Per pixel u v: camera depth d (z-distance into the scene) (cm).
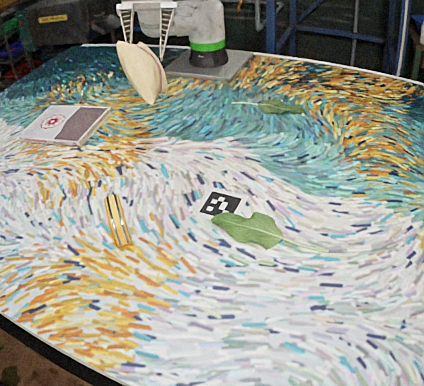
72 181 90.2
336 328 55.6
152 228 76.1
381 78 124.1
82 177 91.0
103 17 292.6
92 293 64.7
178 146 97.7
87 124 106.7
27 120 118.7
